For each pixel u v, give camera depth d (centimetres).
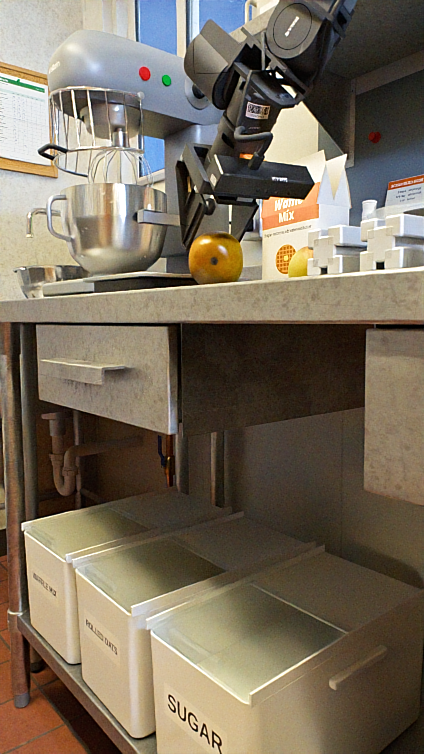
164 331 66.3
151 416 69.8
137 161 207.4
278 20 59.6
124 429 211.3
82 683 101.7
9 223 202.3
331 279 45.1
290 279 48.6
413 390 41.4
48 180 210.0
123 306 70.9
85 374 75.6
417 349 40.9
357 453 128.4
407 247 43.3
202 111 120.0
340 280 44.4
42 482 216.8
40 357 96.1
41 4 204.4
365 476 45.3
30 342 133.3
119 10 203.5
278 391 77.6
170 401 66.9
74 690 102.9
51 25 207.1
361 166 122.1
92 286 103.1
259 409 75.5
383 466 43.9
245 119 62.5
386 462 43.6
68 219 110.4
